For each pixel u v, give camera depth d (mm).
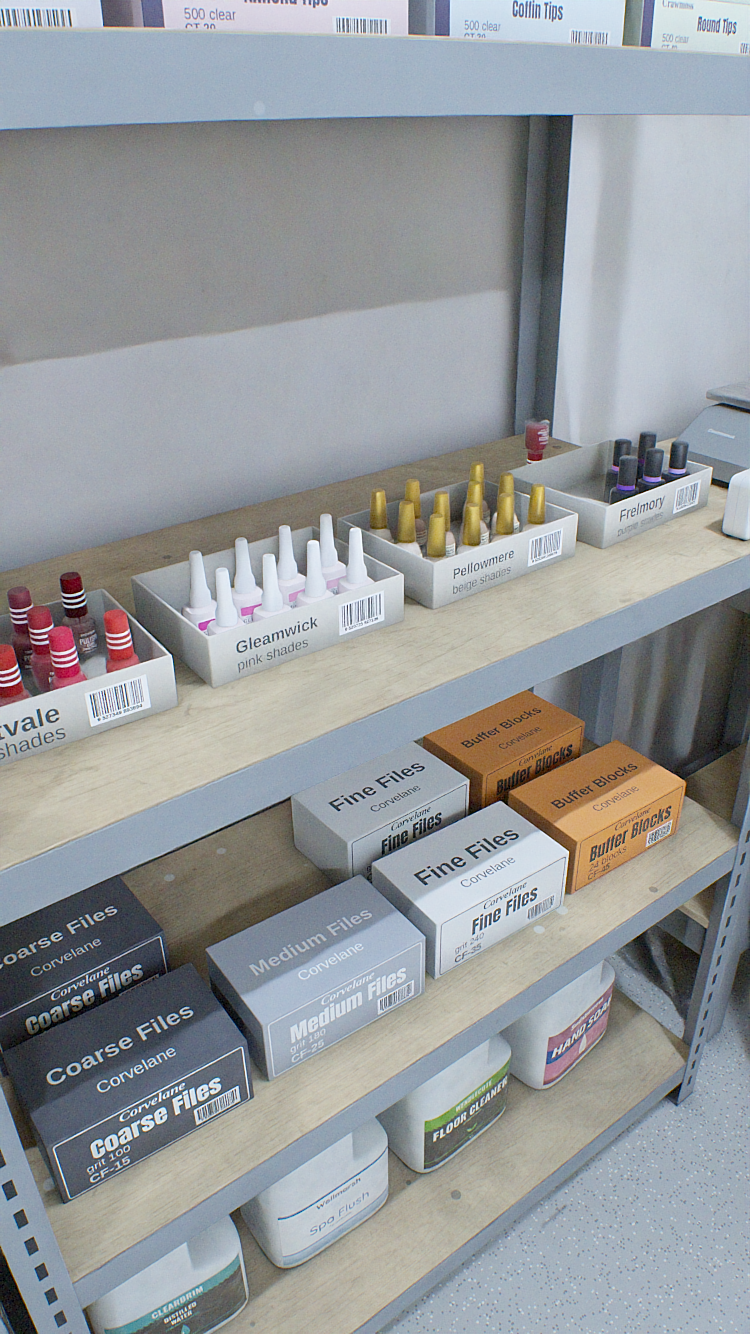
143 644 765
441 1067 1006
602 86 627
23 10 491
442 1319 1244
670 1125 1484
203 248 990
